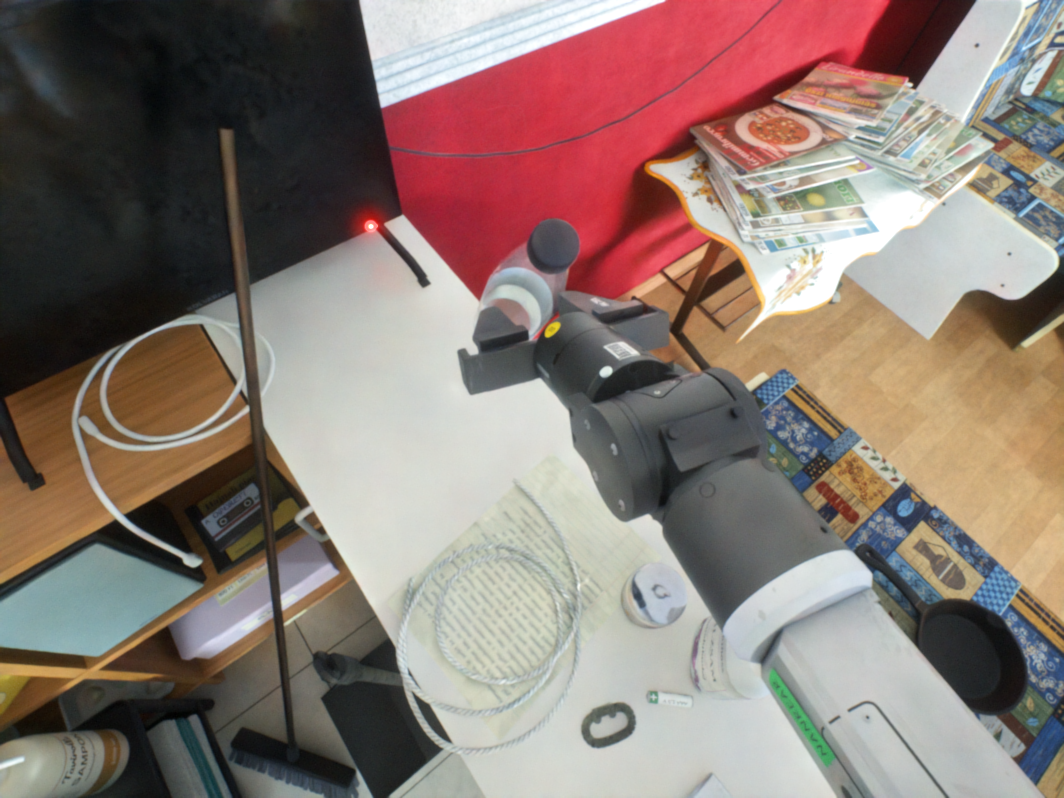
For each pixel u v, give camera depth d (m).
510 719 0.518
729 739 0.522
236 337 0.690
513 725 0.515
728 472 0.221
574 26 0.835
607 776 0.502
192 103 0.495
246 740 1.086
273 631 1.162
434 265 0.775
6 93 0.413
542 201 1.121
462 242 1.056
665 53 1.027
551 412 0.676
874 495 1.019
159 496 0.923
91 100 0.448
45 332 0.562
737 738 0.523
